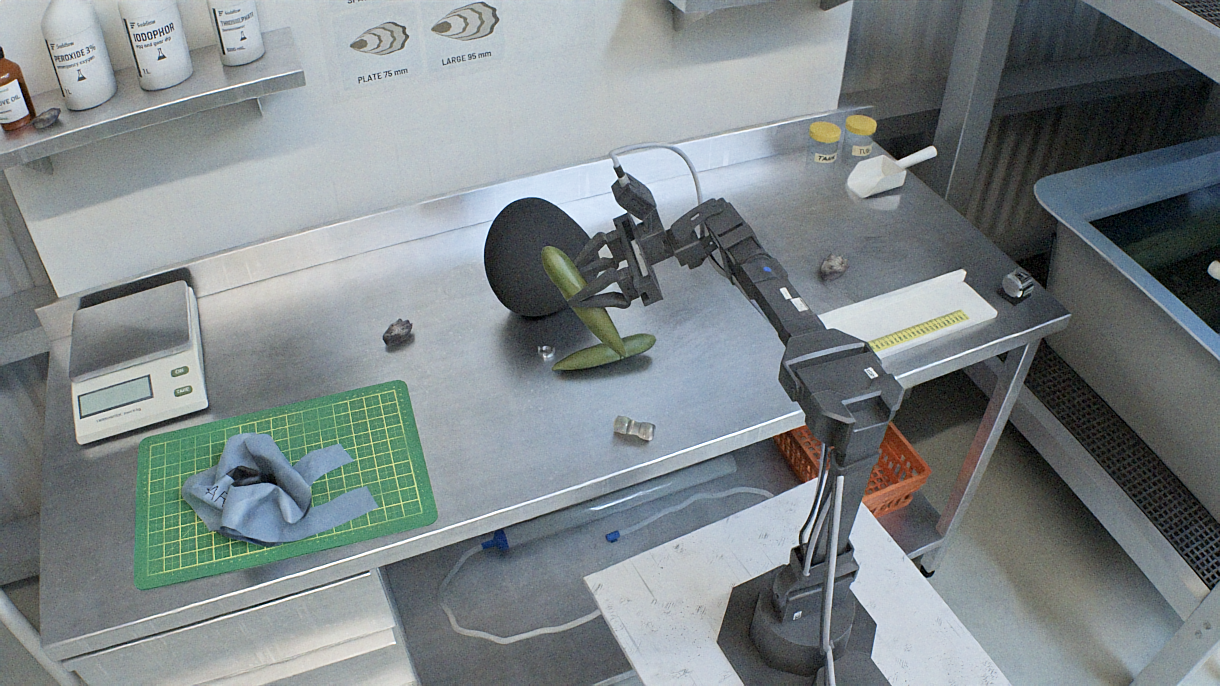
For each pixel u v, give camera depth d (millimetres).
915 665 1131
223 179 1598
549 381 1456
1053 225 2997
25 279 1722
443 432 1377
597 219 1781
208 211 1626
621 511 2155
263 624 1274
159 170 1530
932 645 1152
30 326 1627
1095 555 2231
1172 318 1672
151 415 1365
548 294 1486
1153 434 1915
